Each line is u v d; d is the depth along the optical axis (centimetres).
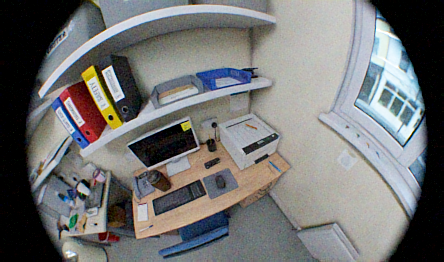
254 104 101.6
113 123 36.5
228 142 88.2
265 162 90.3
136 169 89.6
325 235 47.2
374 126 23.6
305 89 50.0
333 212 49.3
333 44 23.3
